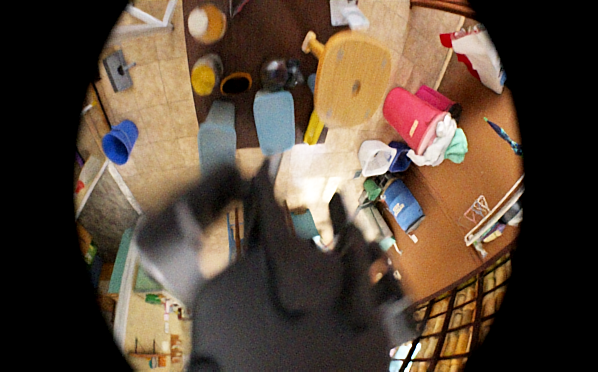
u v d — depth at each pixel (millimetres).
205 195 53
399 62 1348
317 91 236
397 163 2373
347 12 340
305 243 64
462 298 1363
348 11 341
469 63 841
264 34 390
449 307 1390
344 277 59
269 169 93
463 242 1460
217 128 351
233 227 2233
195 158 1349
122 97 733
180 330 1672
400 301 60
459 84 1324
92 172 637
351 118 290
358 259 62
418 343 1539
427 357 1180
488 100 1008
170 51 749
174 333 1500
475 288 1232
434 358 1011
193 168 1405
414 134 1298
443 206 1761
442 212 1798
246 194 81
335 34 443
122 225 1414
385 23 1052
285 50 440
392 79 1472
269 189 77
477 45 539
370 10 962
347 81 231
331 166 2081
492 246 1061
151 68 746
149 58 700
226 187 68
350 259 65
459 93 1353
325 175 2159
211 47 360
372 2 917
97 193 1005
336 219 116
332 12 388
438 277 1807
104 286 1452
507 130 851
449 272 1632
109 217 1248
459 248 1512
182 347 1563
